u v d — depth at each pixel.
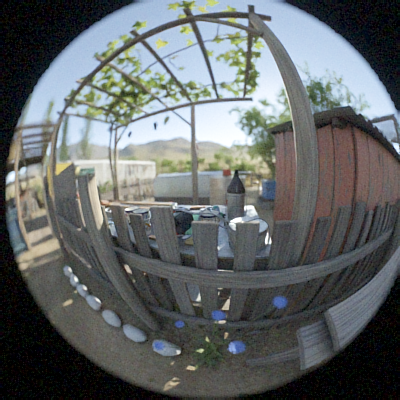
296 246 0.338
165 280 0.764
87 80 0.401
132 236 0.486
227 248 0.418
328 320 0.069
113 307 0.545
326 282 0.307
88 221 0.285
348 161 0.268
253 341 0.381
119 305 0.596
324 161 0.438
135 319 0.516
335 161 0.354
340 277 0.289
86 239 0.489
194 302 0.586
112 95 0.943
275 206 1.266
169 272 0.367
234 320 0.423
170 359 0.233
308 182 0.295
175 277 0.367
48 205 0.673
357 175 0.233
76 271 0.722
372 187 0.203
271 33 0.158
